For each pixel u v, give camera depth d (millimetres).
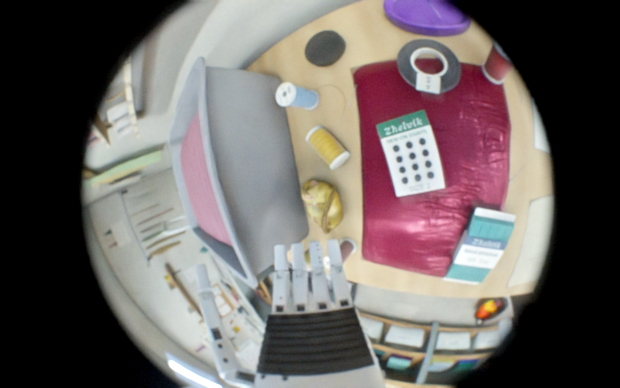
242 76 159
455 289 160
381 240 214
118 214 889
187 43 119
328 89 184
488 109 84
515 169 82
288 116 235
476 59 66
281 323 96
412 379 713
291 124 237
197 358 1275
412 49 102
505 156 87
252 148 187
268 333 86
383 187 190
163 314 1149
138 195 1154
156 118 302
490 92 74
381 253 220
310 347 74
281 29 177
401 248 199
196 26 93
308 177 252
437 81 101
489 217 107
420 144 147
